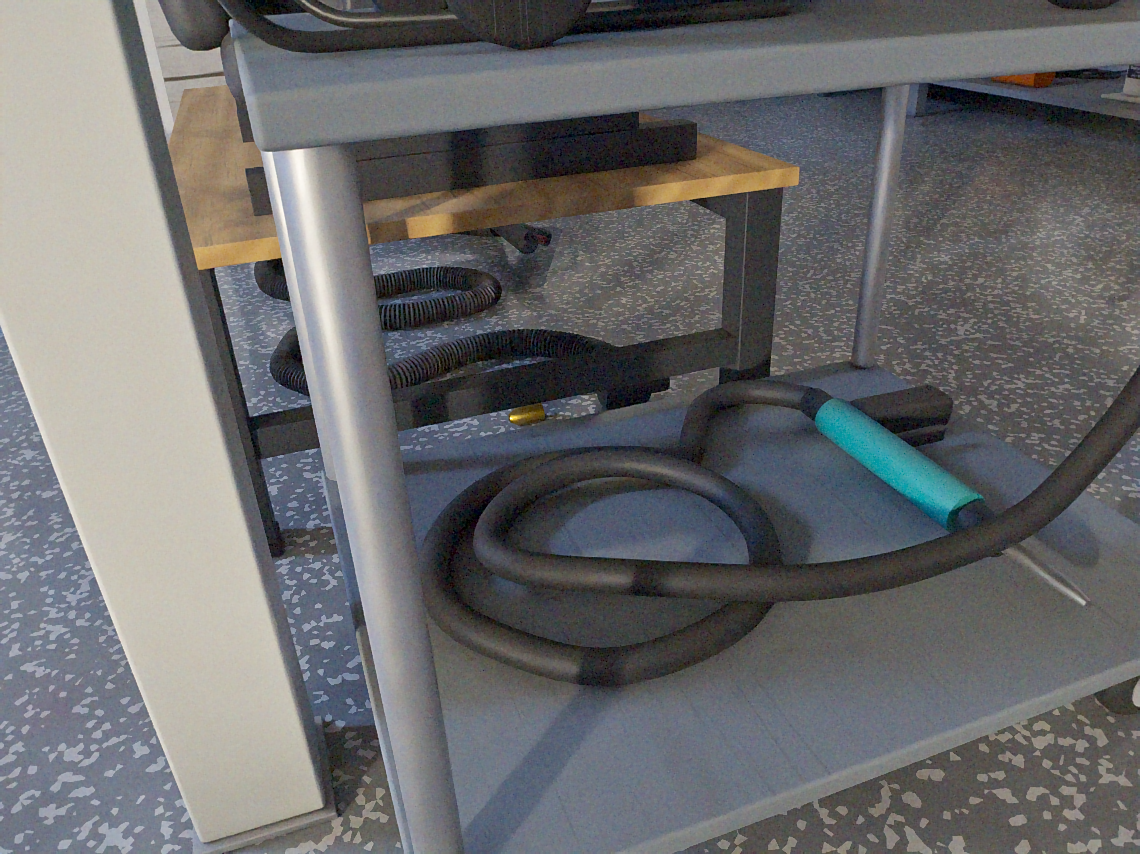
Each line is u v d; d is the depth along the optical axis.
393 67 0.249
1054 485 0.557
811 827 0.542
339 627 0.726
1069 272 1.395
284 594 0.767
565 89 0.240
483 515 0.621
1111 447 0.560
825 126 2.556
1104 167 2.003
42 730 0.638
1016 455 0.699
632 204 0.773
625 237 1.658
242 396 0.749
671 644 0.499
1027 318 1.236
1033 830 0.531
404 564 0.298
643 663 0.491
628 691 0.497
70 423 0.399
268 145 0.221
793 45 0.258
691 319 1.284
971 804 0.550
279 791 0.542
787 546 0.609
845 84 0.268
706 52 0.250
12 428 1.074
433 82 0.227
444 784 0.354
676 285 1.414
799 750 0.455
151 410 0.410
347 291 0.249
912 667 0.502
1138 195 1.783
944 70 0.277
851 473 0.687
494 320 1.315
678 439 0.746
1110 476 0.872
